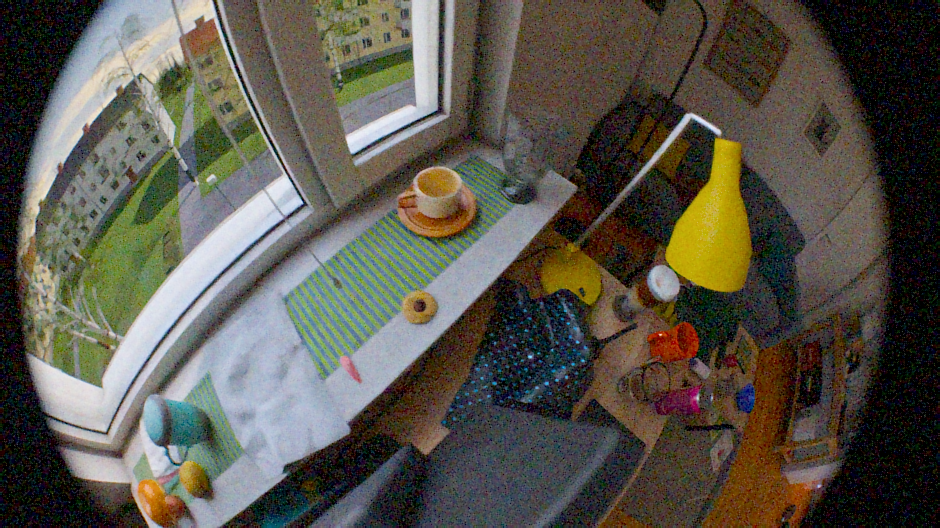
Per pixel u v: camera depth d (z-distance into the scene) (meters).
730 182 0.162
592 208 1.662
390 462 0.194
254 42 0.163
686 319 0.819
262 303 0.373
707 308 0.757
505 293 0.487
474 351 0.477
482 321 0.507
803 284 0.886
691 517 0.578
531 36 0.375
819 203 0.523
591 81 0.773
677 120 1.175
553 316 0.499
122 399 0.173
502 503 0.065
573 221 1.559
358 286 0.403
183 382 0.280
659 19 0.889
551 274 0.542
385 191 0.508
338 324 0.370
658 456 0.858
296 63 0.211
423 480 0.176
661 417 0.396
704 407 0.280
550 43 0.431
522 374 0.449
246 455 0.247
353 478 0.298
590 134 1.343
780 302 0.845
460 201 0.456
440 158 0.565
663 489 0.745
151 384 0.236
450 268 0.427
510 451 0.103
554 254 0.569
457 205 0.446
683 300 0.856
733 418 0.574
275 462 0.250
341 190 0.413
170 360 0.274
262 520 0.225
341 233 0.454
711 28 0.633
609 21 0.524
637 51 1.000
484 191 0.515
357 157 0.417
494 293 0.538
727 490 0.592
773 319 0.803
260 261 0.379
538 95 0.564
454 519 0.076
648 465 0.841
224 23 0.123
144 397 0.219
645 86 1.369
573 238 1.489
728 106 0.927
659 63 1.151
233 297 0.363
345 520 0.083
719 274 0.181
